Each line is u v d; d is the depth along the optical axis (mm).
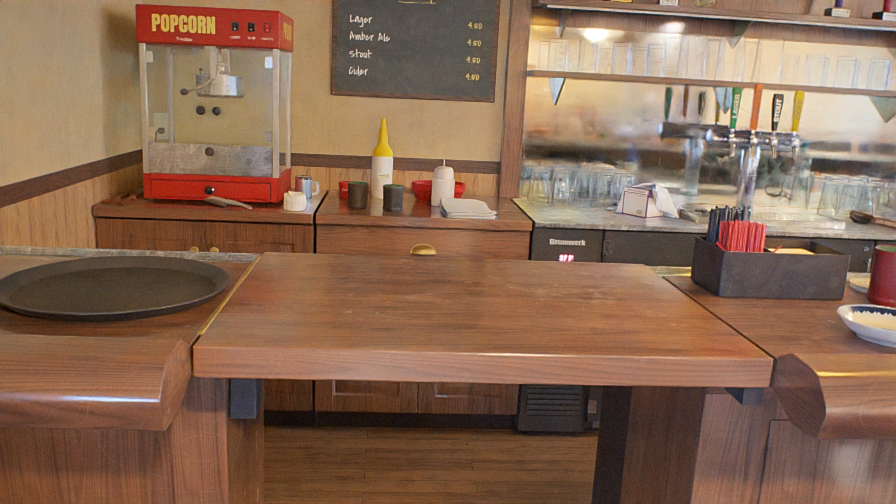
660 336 1123
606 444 2012
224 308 1153
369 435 3128
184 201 3005
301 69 3416
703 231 2997
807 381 971
